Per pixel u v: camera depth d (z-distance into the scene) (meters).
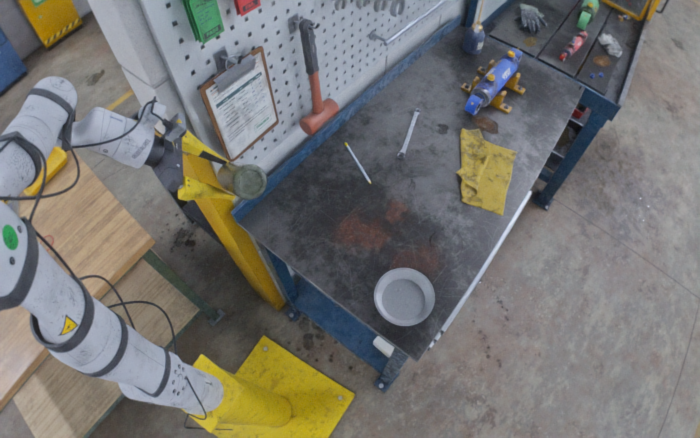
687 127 2.576
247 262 1.338
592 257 1.997
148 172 2.312
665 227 2.091
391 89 1.368
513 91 1.376
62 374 1.436
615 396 1.600
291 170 1.171
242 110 0.822
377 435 1.568
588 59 1.610
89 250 1.081
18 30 2.935
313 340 1.793
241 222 1.088
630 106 2.661
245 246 1.266
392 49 1.293
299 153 1.154
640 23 1.991
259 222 1.088
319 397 1.644
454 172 1.176
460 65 1.448
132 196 2.218
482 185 1.151
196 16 0.569
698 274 1.915
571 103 1.354
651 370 1.649
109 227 1.124
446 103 1.333
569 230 2.088
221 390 0.831
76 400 1.382
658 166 2.348
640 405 1.562
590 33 1.737
